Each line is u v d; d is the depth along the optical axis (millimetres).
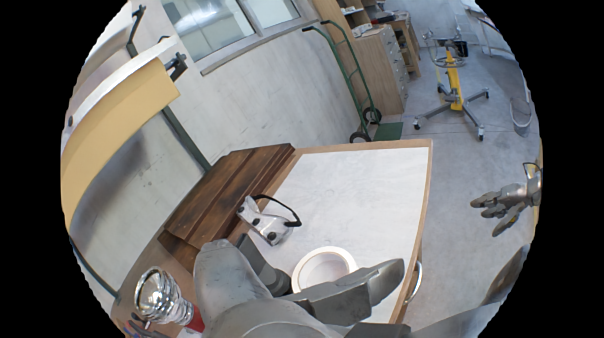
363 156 513
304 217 449
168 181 807
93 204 515
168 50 754
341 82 1984
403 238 306
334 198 451
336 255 318
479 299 575
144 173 719
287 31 1372
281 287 300
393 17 2146
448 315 632
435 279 822
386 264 126
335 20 1703
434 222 1068
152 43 678
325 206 446
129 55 597
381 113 2205
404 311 642
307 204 475
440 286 778
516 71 1483
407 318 746
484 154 1168
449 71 1454
